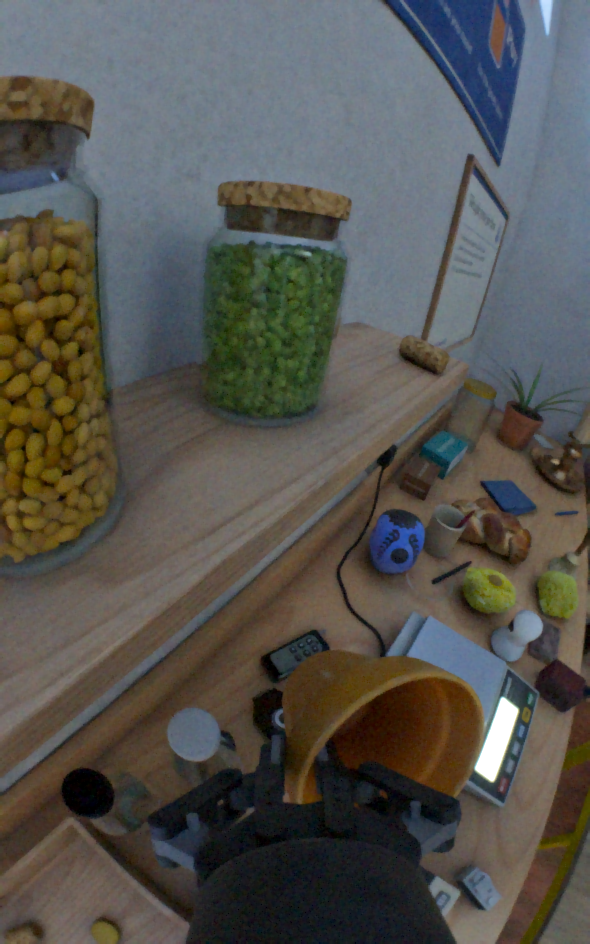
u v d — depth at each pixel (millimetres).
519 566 741
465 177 448
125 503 132
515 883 270
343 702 185
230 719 438
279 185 120
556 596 625
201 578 118
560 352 1186
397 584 662
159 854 97
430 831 104
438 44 208
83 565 111
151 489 145
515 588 690
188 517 137
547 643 579
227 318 161
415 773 233
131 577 112
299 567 635
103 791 191
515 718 440
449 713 237
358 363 297
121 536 124
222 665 497
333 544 716
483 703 436
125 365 208
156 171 147
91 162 117
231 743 308
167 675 410
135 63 91
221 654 510
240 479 159
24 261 55
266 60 136
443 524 678
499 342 1325
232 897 56
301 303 157
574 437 983
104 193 71
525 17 265
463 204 480
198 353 184
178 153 149
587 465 1234
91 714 340
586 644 1329
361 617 591
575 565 697
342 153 243
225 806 140
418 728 257
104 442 114
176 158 150
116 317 185
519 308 1207
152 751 382
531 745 435
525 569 736
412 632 538
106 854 234
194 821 109
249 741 419
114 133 115
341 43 155
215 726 263
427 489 845
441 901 230
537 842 313
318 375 187
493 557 752
